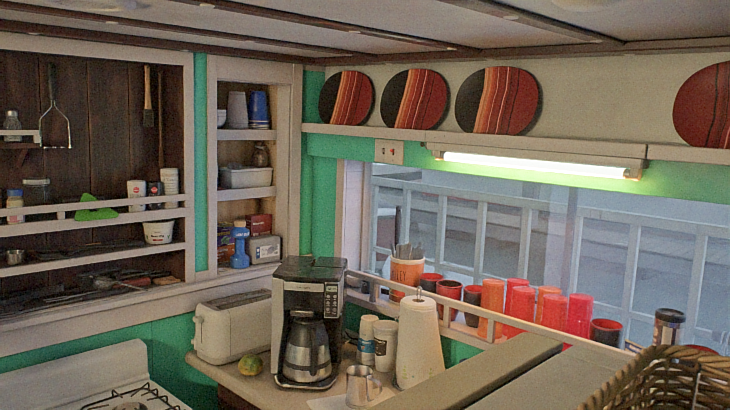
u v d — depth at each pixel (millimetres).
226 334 1977
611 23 1212
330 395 1820
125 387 1820
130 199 1861
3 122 1711
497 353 706
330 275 1856
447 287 1936
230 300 2079
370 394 1748
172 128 2026
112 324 1868
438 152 1874
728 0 946
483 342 1808
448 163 1896
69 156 1858
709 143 1415
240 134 2229
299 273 1865
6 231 1618
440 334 2014
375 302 2137
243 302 2094
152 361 2010
